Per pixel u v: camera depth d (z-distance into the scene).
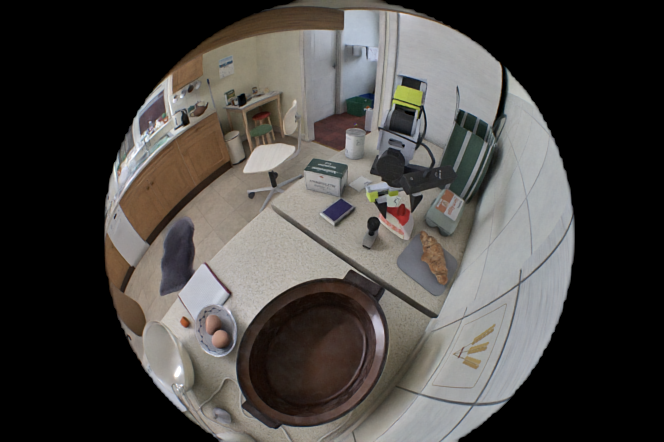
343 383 0.311
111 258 0.760
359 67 2.635
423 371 0.268
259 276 0.485
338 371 0.327
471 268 0.385
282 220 0.587
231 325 0.391
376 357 0.267
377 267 0.506
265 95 1.966
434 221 0.544
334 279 0.330
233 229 1.687
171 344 0.320
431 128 0.862
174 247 1.519
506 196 0.324
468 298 0.307
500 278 0.217
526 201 0.205
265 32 0.071
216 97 1.742
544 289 0.090
